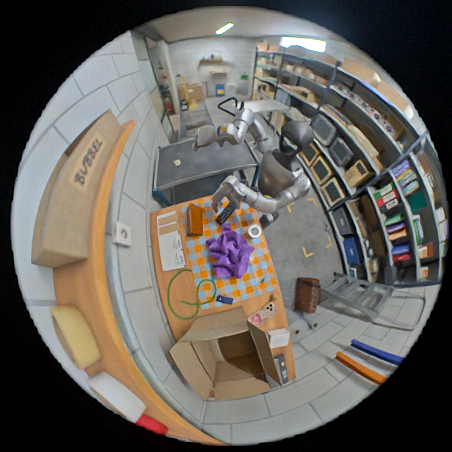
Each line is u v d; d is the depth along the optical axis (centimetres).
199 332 33.3
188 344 31.7
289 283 135.6
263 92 178.9
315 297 101.6
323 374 26.7
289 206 165.6
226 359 42.7
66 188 6.0
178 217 65.9
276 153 48.3
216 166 77.4
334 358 32.8
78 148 6.7
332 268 139.1
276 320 50.4
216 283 56.2
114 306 24.6
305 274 138.3
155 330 38.3
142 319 34.6
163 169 77.5
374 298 60.8
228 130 33.7
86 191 9.8
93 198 11.3
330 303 111.1
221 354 43.8
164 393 14.7
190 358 27.7
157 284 57.0
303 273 138.8
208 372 29.0
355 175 92.0
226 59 162.9
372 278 81.9
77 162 7.2
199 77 215.6
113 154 14.3
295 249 148.1
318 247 148.5
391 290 41.6
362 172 81.0
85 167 9.0
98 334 6.1
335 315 83.7
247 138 208.3
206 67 183.4
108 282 26.4
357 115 67.3
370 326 36.6
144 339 29.1
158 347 33.2
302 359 51.1
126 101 35.3
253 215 66.4
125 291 33.0
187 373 21.4
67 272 7.9
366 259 93.3
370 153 62.0
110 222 34.5
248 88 285.1
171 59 120.2
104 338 6.1
